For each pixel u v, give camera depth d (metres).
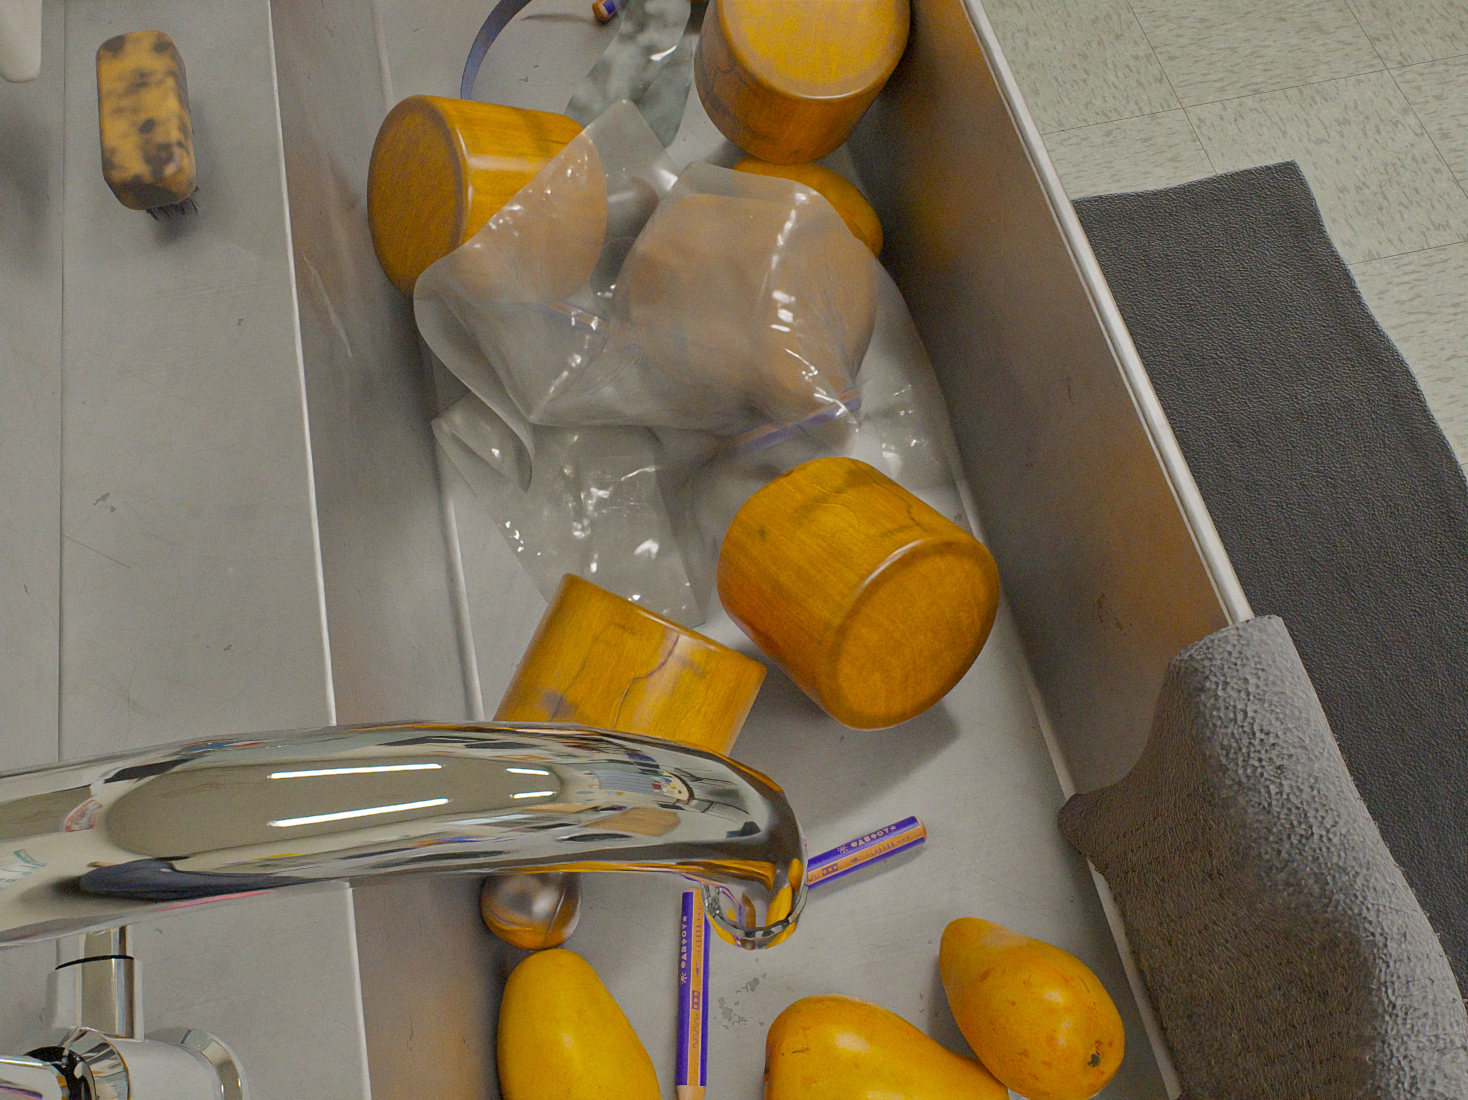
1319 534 1.450
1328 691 1.365
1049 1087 0.516
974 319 0.687
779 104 0.693
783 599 0.592
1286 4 1.829
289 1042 0.426
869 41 0.691
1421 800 1.313
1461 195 1.671
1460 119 1.728
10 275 0.515
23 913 0.157
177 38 0.633
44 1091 0.325
